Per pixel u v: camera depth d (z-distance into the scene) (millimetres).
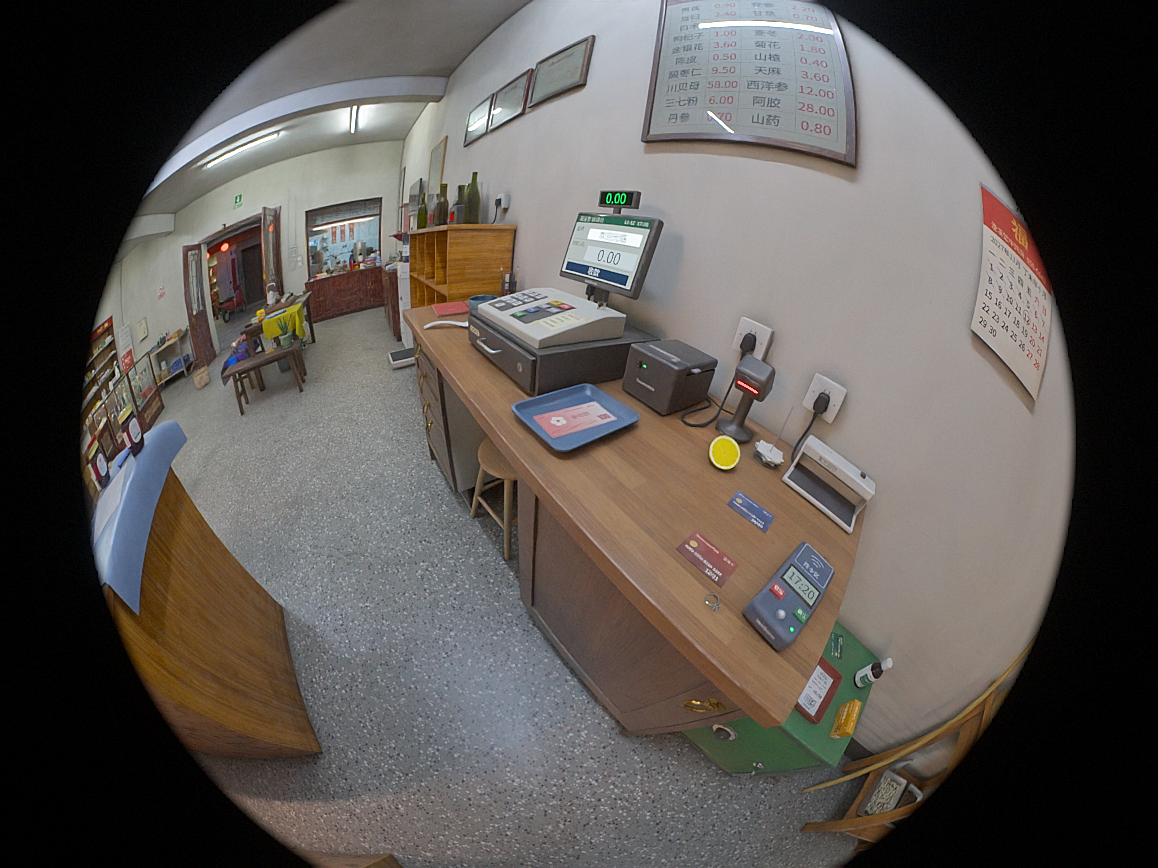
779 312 605
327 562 1077
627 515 447
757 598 309
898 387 413
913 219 233
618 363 778
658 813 476
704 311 772
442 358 801
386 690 736
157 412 1245
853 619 565
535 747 695
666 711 464
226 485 1156
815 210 423
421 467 1690
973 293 172
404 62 878
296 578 951
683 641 308
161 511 230
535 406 635
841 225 391
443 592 1131
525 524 712
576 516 434
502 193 1284
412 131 2631
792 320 586
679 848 319
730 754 553
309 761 342
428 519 1415
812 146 322
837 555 403
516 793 534
